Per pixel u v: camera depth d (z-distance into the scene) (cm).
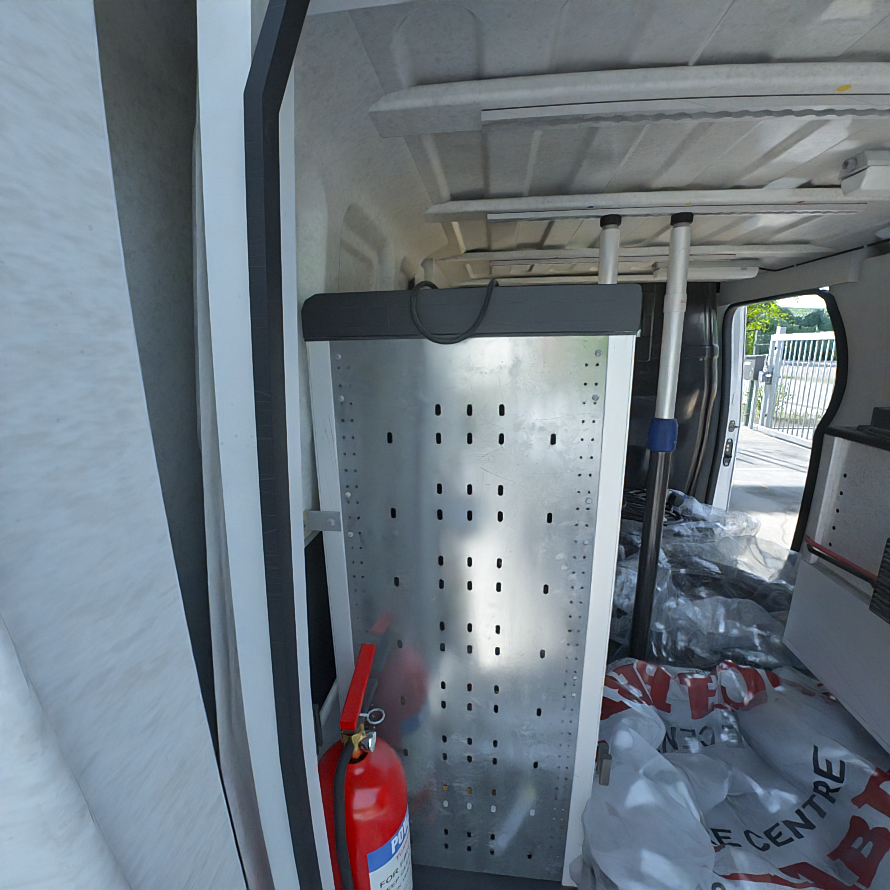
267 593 30.6
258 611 32.2
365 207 70.8
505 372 55.1
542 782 69.9
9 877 12.7
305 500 62.3
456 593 63.4
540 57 45.4
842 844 66.2
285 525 30.2
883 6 36.3
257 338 26.2
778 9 39.0
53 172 16.0
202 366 29.0
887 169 63.9
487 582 62.4
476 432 57.4
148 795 20.9
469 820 74.0
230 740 39.7
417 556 62.8
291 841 38.0
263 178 24.0
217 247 26.1
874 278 116.3
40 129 15.3
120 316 19.5
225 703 37.7
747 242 130.8
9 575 14.8
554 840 72.7
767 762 86.2
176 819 22.8
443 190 83.1
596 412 54.8
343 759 53.9
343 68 42.4
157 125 38.3
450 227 107.0
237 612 32.4
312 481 64.0
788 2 38.1
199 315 28.0
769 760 87.2
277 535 29.3
